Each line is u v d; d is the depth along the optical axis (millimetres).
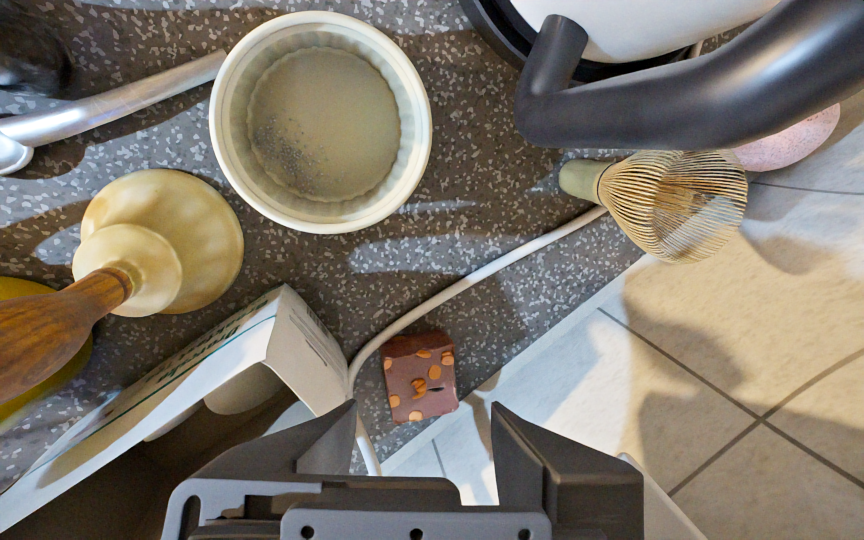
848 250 240
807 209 276
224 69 179
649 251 218
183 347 260
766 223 287
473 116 271
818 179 291
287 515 80
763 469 183
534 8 216
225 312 265
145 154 233
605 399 257
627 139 131
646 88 118
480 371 319
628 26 193
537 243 297
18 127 209
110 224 195
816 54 85
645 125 120
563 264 313
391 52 195
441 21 252
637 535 99
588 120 144
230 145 195
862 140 300
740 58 93
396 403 280
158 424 193
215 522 88
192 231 222
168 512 91
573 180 276
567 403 271
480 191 284
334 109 243
